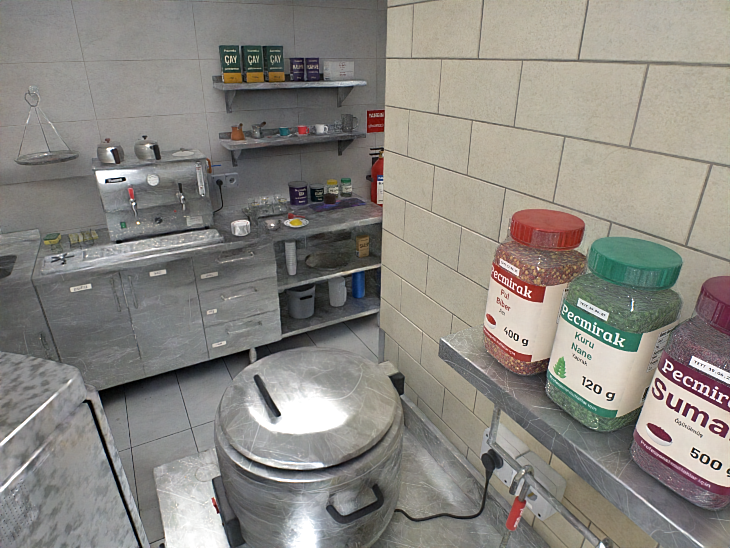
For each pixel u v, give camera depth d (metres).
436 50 0.849
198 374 2.847
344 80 2.895
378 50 3.115
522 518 0.888
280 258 3.220
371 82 3.181
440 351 0.597
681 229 0.534
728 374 0.317
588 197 0.635
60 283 2.169
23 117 2.316
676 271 0.381
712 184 0.494
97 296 2.276
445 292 0.986
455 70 0.816
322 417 0.812
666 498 0.371
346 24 2.941
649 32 0.517
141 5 2.378
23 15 2.159
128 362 2.488
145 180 2.387
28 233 2.506
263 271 2.677
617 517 0.700
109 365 2.442
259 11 2.666
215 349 2.721
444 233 0.946
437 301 1.020
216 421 0.864
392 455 0.831
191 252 2.403
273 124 2.966
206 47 2.606
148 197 2.426
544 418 0.458
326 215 2.919
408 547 0.917
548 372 0.476
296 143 2.833
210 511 0.988
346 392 0.873
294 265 2.939
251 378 0.914
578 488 0.761
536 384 0.507
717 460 0.337
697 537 0.339
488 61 0.743
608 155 0.596
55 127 2.402
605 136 0.594
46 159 2.280
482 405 0.952
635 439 0.398
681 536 0.346
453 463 1.047
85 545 1.341
